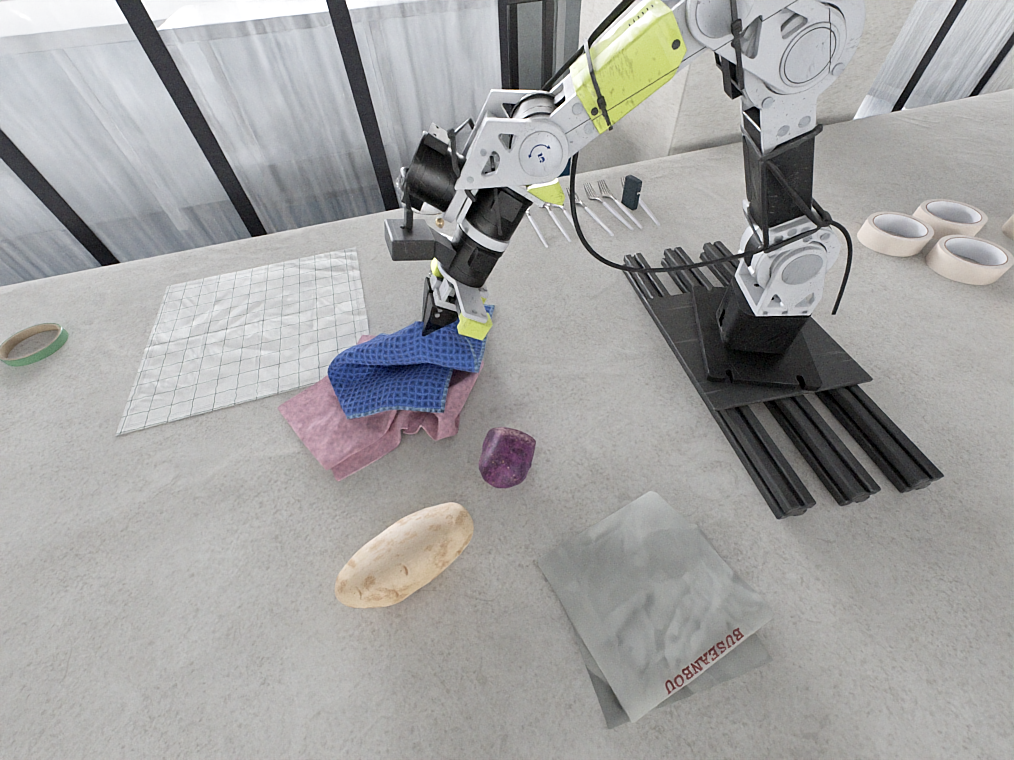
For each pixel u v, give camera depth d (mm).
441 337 520
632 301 660
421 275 730
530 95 360
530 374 572
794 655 355
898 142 990
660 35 289
